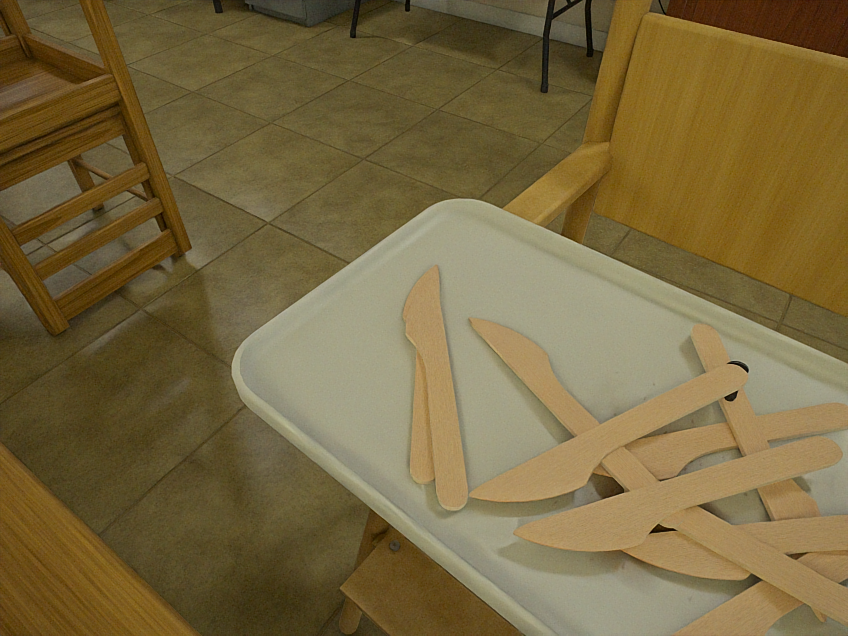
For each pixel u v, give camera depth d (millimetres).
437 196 1876
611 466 348
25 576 310
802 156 515
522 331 440
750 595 301
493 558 322
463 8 2951
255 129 2185
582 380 408
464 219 538
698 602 306
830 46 1797
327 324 446
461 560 307
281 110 2290
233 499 1153
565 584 312
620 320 448
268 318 1499
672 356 423
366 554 794
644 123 590
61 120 1217
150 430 1265
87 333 1465
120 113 1351
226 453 1225
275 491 1165
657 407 369
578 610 303
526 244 513
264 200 1865
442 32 2845
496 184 1926
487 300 464
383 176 1958
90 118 1292
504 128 2182
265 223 1780
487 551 325
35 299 1325
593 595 308
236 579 1046
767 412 388
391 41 2769
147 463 1210
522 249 508
